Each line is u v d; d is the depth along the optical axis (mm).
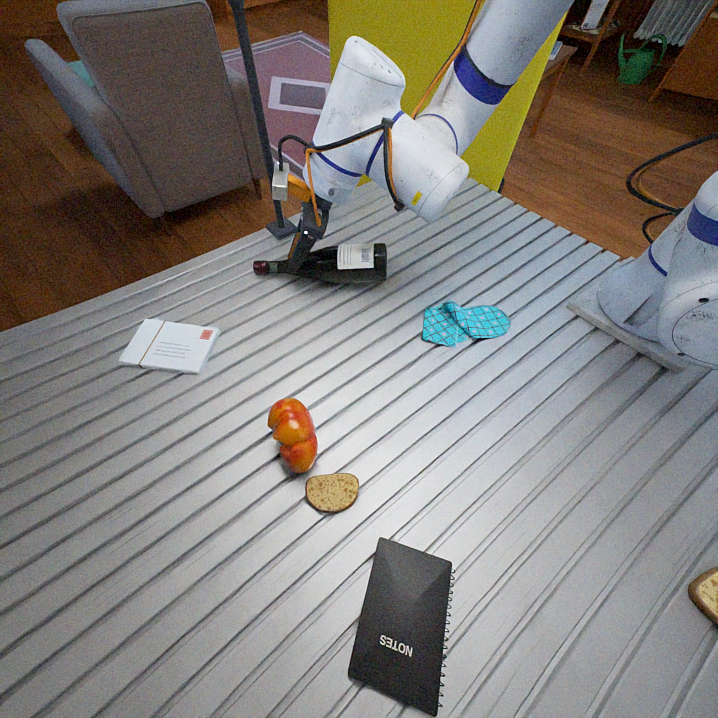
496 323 752
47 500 559
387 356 718
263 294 801
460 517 554
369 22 1404
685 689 458
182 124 1755
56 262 1946
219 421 628
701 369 691
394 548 508
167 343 706
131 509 549
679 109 2822
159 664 464
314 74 3306
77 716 437
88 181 2356
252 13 3953
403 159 557
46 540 530
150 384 669
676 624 483
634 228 2118
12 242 2021
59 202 2227
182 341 708
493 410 643
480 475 577
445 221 948
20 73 3071
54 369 687
